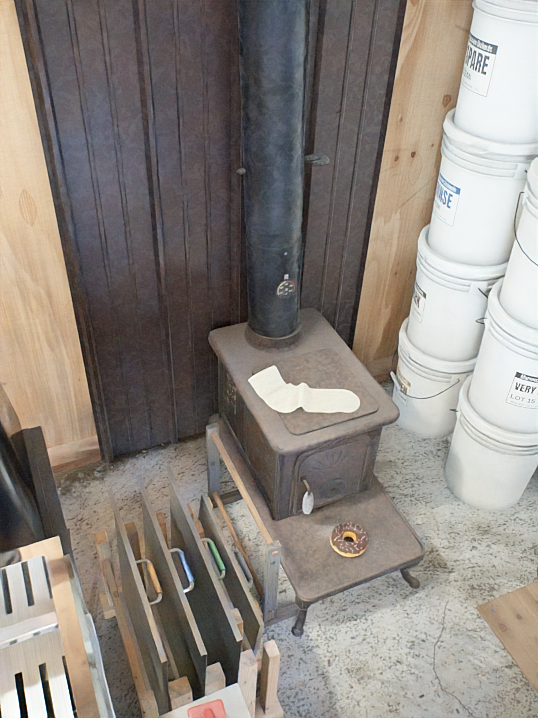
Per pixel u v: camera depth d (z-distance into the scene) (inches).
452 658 71.73
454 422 95.23
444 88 80.65
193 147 67.22
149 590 74.61
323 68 66.93
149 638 59.88
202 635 67.80
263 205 65.49
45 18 55.19
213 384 88.84
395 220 90.44
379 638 73.07
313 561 72.14
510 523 85.41
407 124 81.65
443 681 69.84
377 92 71.96
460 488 86.96
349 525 73.87
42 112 59.32
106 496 86.25
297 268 71.88
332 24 65.33
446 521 85.24
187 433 92.88
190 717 42.61
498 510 86.79
